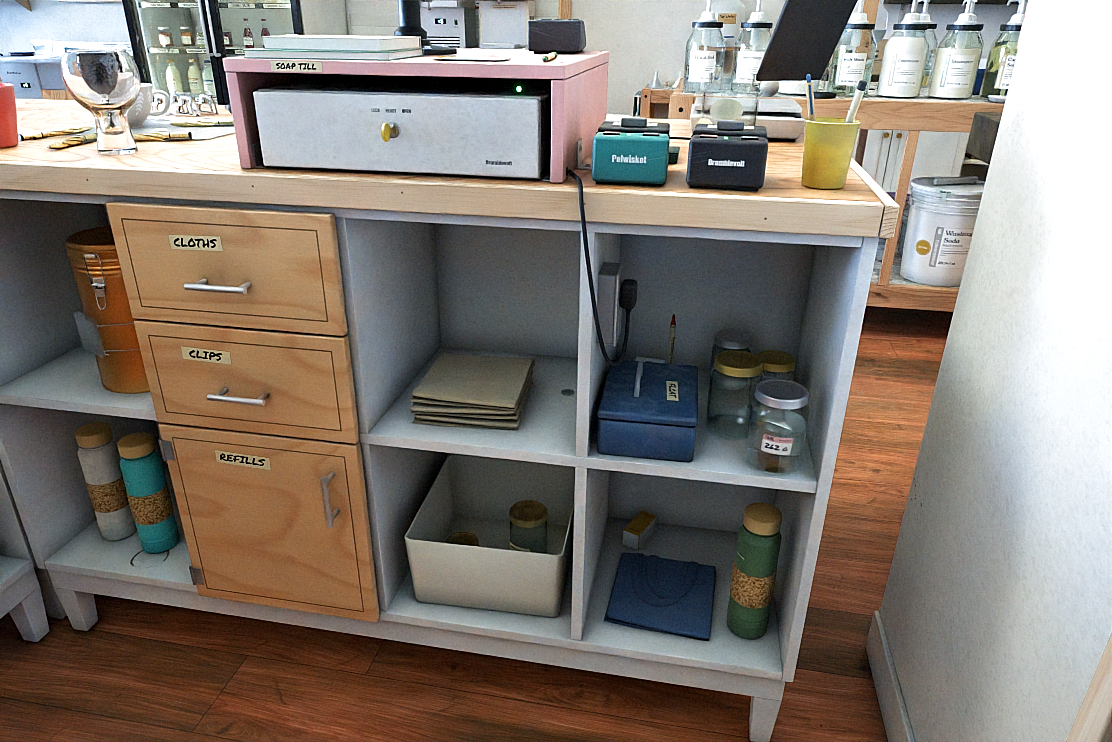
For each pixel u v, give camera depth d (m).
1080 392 0.855
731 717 1.442
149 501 1.502
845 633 1.642
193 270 1.156
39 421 1.489
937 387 1.334
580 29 1.223
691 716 1.443
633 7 5.137
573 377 1.452
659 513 1.654
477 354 1.547
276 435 1.265
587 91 1.174
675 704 1.468
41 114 1.691
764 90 2.859
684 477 1.169
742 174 0.987
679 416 1.148
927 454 1.356
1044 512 0.912
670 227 1.011
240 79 1.068
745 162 0.980
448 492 1.621
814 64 1.294
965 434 1.185
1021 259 1.040
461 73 0.999
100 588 1.543
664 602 1.416
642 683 1.514
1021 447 0.989
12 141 1.276
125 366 1.352
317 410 1.220
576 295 1.482
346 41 1.025
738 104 1.272
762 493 1.585
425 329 1.480
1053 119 0.982
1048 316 0.947
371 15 5.456
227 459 1.298
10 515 1.491
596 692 1.493
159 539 1.542
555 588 1.360
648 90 4.868
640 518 1.615
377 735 1.399
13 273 1.403
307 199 1.078
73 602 1.580
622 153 1.005
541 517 1.484
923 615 1.301
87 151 1.245
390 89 1.091
